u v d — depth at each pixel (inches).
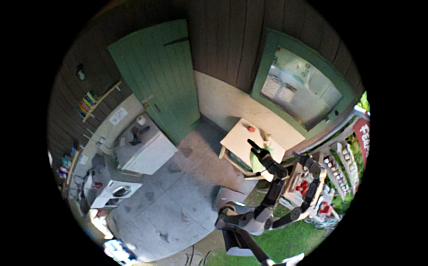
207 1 12.36
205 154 71.55
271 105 27.63
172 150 65.38
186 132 73.85
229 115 54.79
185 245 32.95
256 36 16.70
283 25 8.85
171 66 32.26
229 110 51.62
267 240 29.02
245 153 38.00
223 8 13.38
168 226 42.04
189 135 80.21
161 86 35.05
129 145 40.85
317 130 17.28
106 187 27.54
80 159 21.14
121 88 34.00
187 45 29.93
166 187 58.78
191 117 66.83
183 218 46.72
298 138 28.02
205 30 24.25
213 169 65.56
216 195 55.87
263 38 15.90
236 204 22.44
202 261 22.39
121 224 32.60
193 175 63.71
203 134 80.21
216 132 80.70
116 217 35.44
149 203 50.88
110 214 34.72
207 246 33.21
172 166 67.18
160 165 63.97
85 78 13.69
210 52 31.94
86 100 17.31
